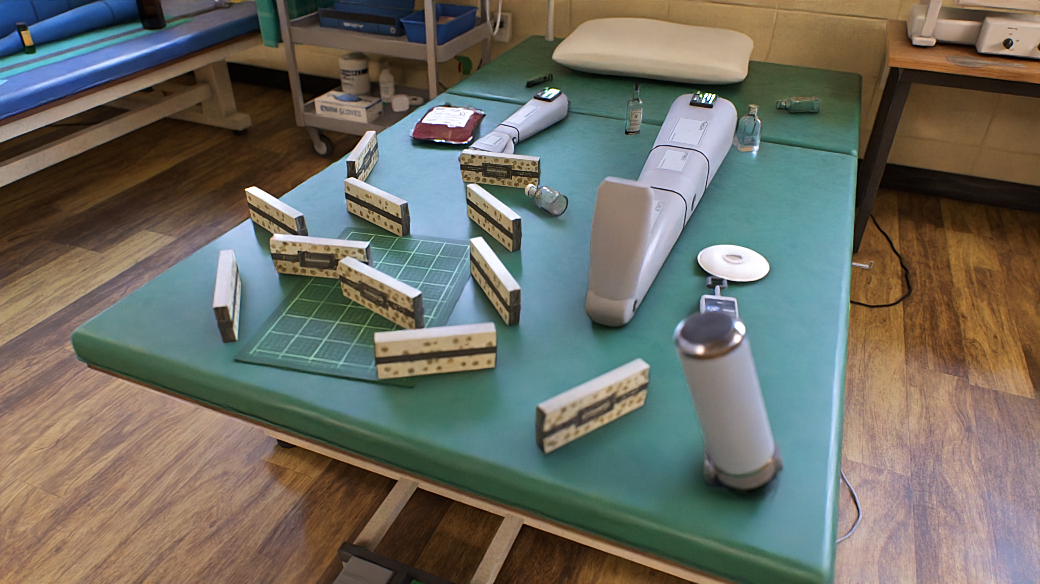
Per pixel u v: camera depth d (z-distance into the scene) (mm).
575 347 1187
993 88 2039
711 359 812
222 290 1183
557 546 1458
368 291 1239
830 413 1065
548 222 1543
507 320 1230
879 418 1779
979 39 2074
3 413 1753
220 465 1625
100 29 2789
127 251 2391
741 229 1529
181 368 1137
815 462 984
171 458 1640
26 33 2469
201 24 2880
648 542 916
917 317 2138
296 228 1406
